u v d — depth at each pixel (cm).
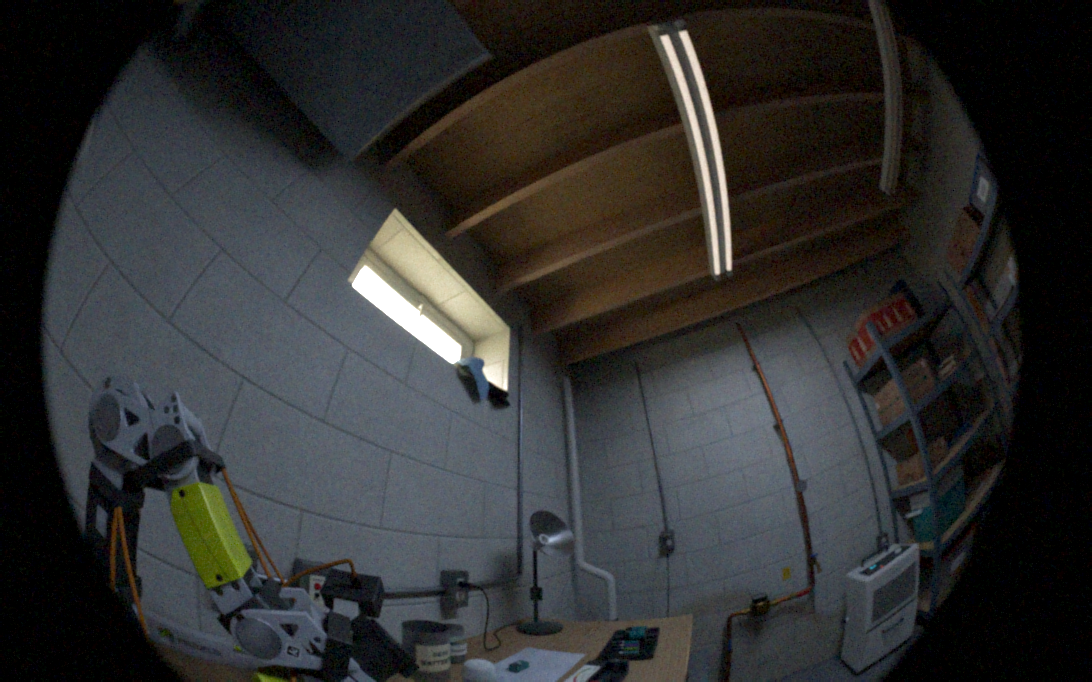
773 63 58.4
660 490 144.2
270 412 41.5
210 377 31.2
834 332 126.3
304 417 48.3
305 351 53.1
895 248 105.2
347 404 59.4
